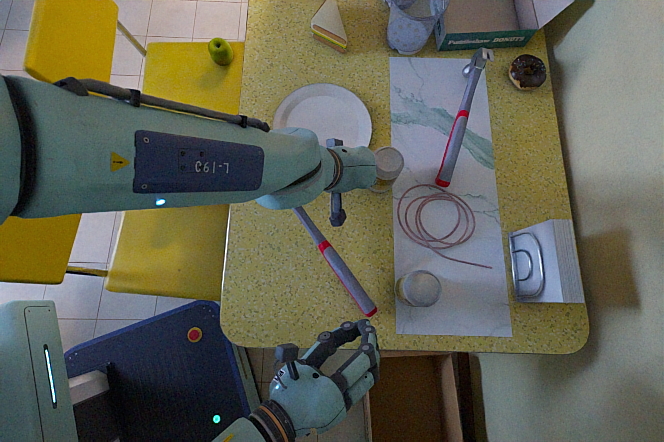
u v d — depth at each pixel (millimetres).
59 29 808
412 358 1366
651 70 602
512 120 801
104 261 1438
